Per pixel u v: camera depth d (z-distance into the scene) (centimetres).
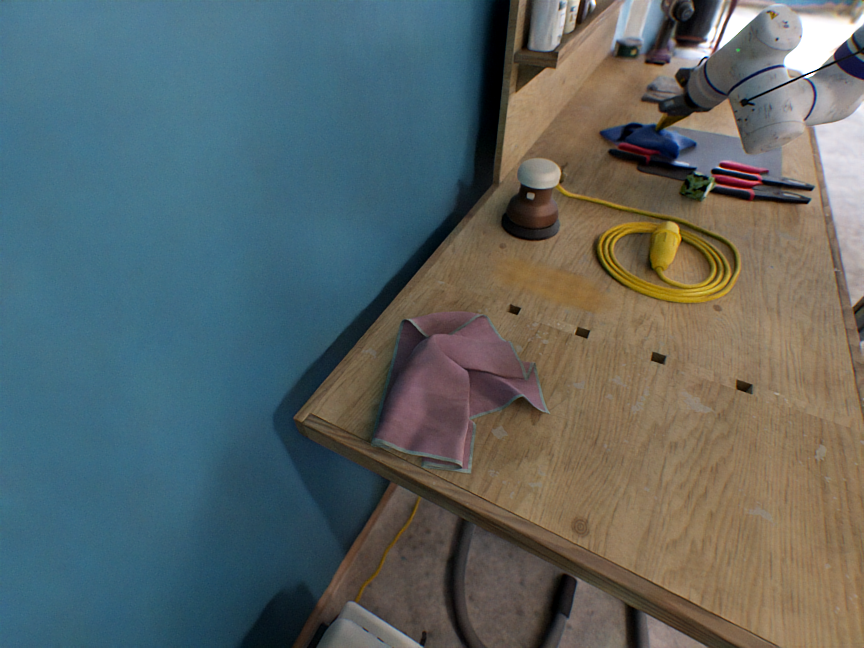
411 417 60.8
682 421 61.4
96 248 37.8
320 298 70.2
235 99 45.0
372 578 124.7
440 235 106.4
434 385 63.9
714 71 96.1
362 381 67.2
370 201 73.9
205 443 57.6
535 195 88.0
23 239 33.1
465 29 83.7
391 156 75.1
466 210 116.8
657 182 109.0
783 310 76.7
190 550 61.9
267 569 83.8
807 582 47.5
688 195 102.1
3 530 38.9
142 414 47.5
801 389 65.0
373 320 89.4
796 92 88.1
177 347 48.7
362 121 64.8
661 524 51.8
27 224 33.0
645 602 47.5
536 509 53.2
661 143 115.5
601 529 51.5
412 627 117.1
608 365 68.6
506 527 52.2
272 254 57.2
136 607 56.3
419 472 56.8
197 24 39.2
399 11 64.0
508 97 94.3
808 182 108.0
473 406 63.6
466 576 125.4
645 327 74.2
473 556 129.1
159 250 43.0
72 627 48.7
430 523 135.9
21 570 41.5
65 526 43.9
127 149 37.4
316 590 110.1
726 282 81.0
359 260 77.0
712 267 83.9
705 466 56.7
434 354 64.7
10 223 32.2
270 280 58.5
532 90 107.8
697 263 86.2
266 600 87.6
